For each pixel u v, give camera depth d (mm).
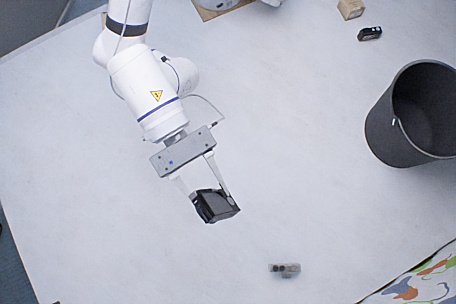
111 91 1244
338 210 1166
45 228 1140
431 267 1060
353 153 1207
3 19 1677
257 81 1257
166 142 770
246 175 1187
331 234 1149
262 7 1322
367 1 1339
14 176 1175
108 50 842
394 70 1276
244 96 1245
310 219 1159
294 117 1231
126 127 1217
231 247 1138
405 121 1226
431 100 1157
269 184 1182
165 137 749
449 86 1050
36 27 1970
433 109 1172
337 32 1305
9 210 1150
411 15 1331
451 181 1191
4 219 1919
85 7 2213
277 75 1263
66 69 1261
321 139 1216
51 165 1185
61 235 1136
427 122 1221
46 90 1243
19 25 1817
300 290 1111
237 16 1312
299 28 1305
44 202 1158
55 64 1265
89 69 1261
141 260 1125
